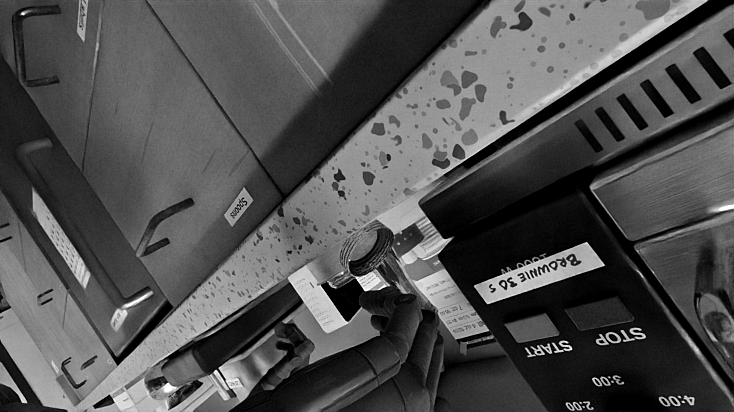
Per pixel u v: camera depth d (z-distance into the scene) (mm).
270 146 266
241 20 236
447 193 314
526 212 262
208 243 384
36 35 441
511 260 279
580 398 290
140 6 294
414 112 162
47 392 2773
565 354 283
